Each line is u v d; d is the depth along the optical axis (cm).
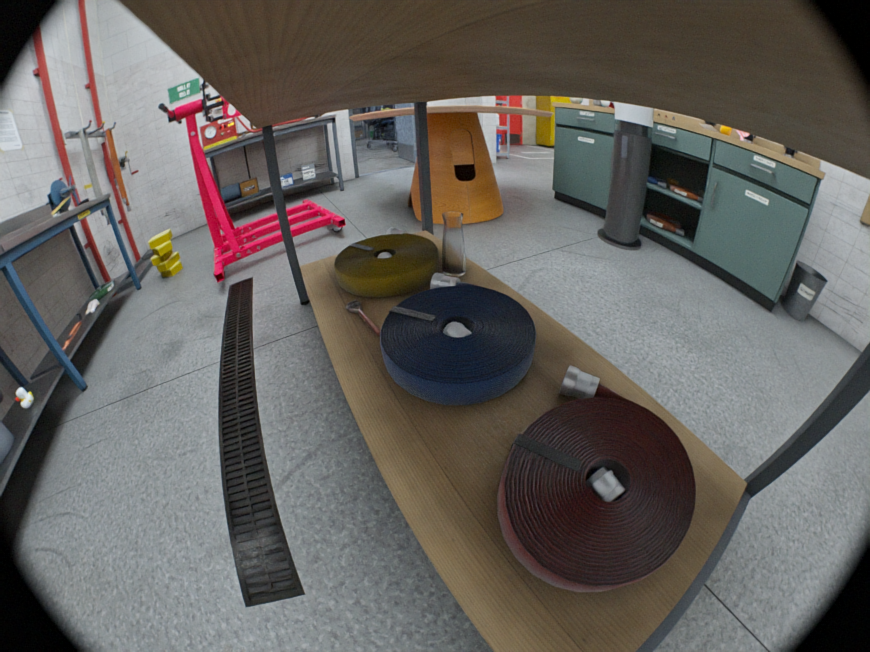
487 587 32.8
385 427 59.1
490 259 154.3
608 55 15.7
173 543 43.0
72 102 88.8
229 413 81.3
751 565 28.6
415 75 35.2
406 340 70.6
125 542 37.6
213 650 24.9
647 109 115.7
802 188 66.5
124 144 179.4
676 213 184.9
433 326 74.3
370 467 69.6
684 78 14.7
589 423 49.1
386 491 64.2
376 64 24.6
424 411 62.1
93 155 132.9
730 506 32.0
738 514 31.1
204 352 105.2
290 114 65.9
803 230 73.4
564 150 212.0
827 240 76.9
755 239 102.4
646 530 30.4
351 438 76.6
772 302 102.9
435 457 53.3
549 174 342.0
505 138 620.5
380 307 92.7
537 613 28.0
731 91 12.4
